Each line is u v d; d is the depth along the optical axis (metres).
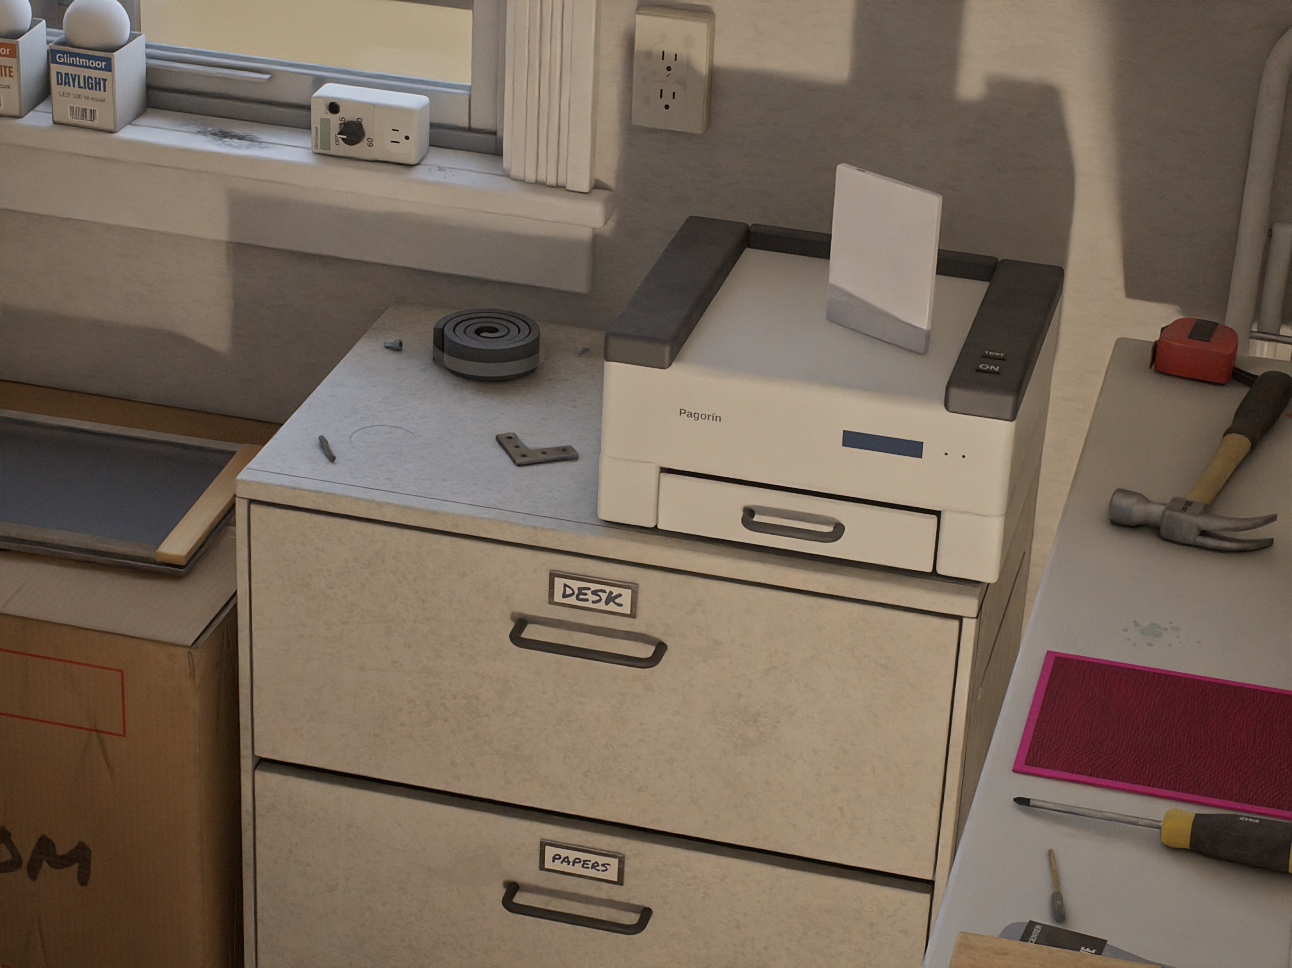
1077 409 2.940
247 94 3.096
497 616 2.663
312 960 2.887
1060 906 1.901
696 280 2.656
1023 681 2.171
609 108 2.932
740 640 2.609
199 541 2.862
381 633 2.703
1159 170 2.814
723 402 2.542
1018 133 2.834
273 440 2.745
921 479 2.525
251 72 3.080
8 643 2.769
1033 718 2.118
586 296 3.026
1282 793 2.043
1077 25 2.775
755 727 2.643
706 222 2.784
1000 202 2.869
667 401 2.555
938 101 2.841
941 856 2.652
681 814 2.703
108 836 2.836
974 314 2.666
